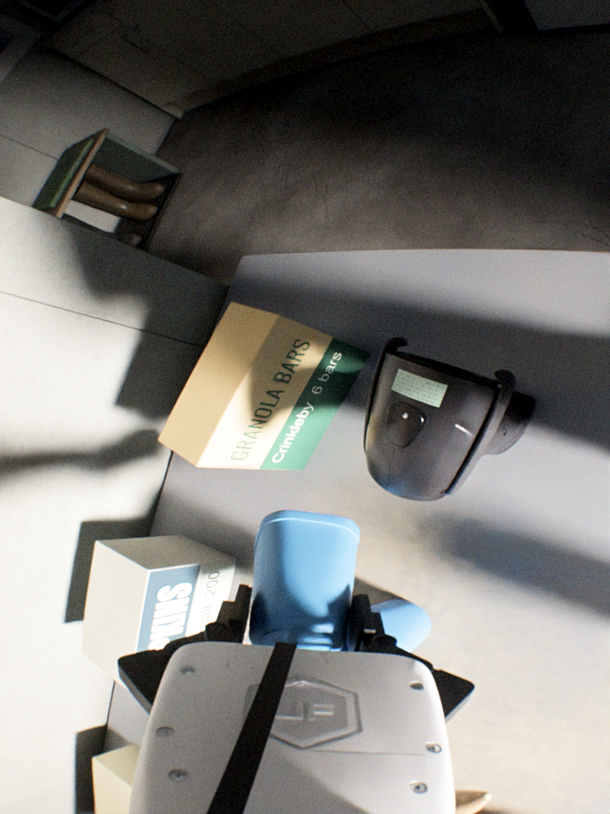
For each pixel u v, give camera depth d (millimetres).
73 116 1934
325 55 1674
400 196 1361
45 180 1957
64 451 461
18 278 387
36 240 390
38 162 1898
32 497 441
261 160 1790
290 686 146
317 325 484
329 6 1292
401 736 121
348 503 420
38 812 449
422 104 1393
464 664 324
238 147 1912
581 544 305
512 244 1132
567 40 1116
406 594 368
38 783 454
